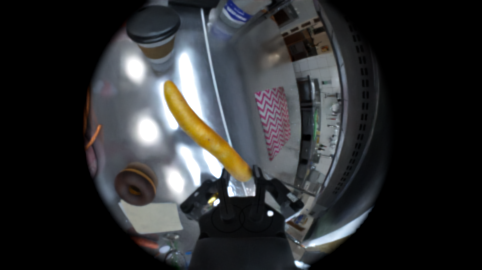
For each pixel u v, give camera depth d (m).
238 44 0.236
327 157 1.404
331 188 0.182
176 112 0.071
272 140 0.384
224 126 0.240
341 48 0.077
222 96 0.228
